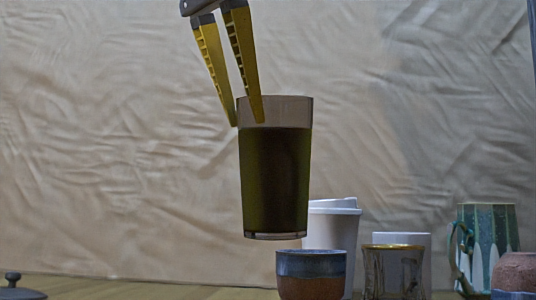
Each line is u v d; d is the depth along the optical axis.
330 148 0.994
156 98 1.053
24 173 1.016
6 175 1.017
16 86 1.071
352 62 1.042
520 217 0.934
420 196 0.961
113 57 1.076
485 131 0.983
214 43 0.694
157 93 1.056
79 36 1.099
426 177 0.971
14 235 0.980
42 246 0.974
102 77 1.066
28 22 1.112
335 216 0.835
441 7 1.061
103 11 1.110
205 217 0.972
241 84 1.050
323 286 0.682
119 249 0.966
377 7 1.074
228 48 1.071
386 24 1.061
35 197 1.000
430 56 1.035
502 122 0.986
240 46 0.621
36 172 1.015
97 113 1.045
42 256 0.968
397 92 1.019
